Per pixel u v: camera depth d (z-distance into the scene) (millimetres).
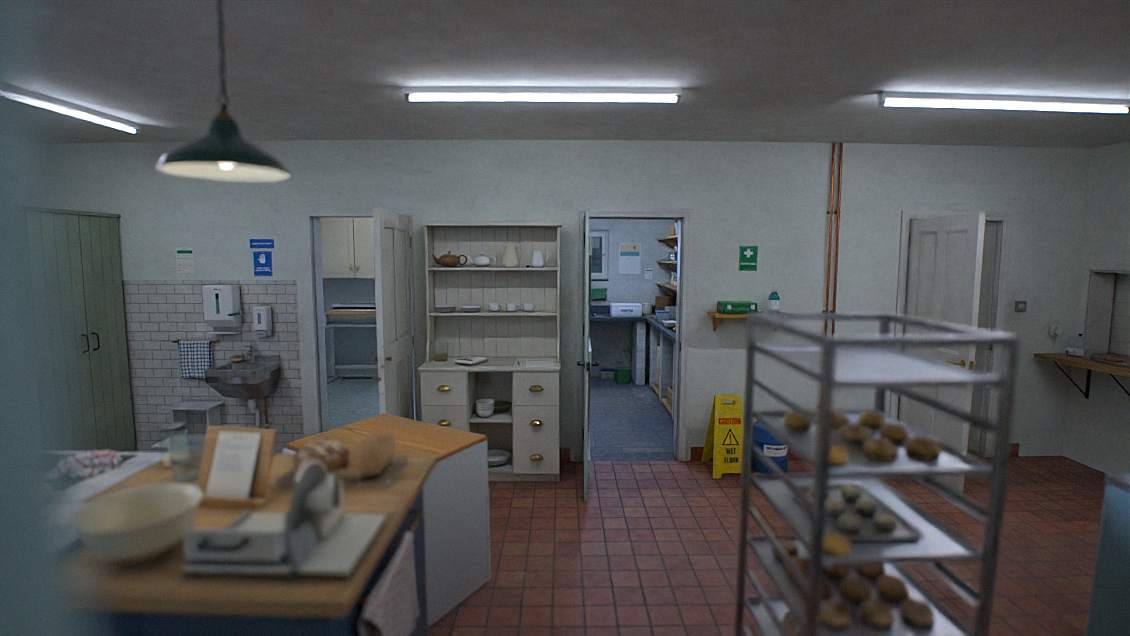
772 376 4496
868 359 1713
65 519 165
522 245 4336
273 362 4405
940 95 2944
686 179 4331
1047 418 4559
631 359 7718
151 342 4414
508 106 3324
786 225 4375
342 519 1582
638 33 2216
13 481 148
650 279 7609
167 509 1539
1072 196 4374
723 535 3324
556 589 2780
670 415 5859
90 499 1742
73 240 3872
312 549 1406
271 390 4379
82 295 3953
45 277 159
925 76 2685
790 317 1887
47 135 3957
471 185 4318
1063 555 3030
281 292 4385
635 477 4211
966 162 4339
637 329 7162
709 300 4428
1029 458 4537
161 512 1535
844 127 3794
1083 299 4389
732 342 4464
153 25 2089
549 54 2456
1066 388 4535
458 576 2642
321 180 4301
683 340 4445
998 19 2011
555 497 3858
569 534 3340
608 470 4349
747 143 4308
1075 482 4030
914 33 2166
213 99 3119
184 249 4340
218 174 1738
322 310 4578
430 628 2475
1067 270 4435
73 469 1913
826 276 4419
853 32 2172
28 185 153
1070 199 4376
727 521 3502
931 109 3288
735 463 4203
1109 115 3310
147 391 4454
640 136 4154
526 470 4093
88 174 4275
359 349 7664
